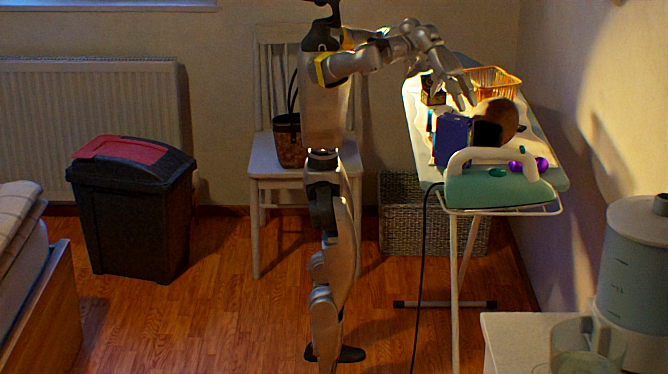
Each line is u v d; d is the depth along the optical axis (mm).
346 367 3172
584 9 2820
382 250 3845
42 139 3883
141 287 3625
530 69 3587
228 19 3800
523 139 2661
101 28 3813
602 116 2631
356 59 2340
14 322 2705
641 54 2299
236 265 3779
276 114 3975
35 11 3783
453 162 2287
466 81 2388
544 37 3351
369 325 3398
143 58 3771
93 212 3571
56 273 2978
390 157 4062
